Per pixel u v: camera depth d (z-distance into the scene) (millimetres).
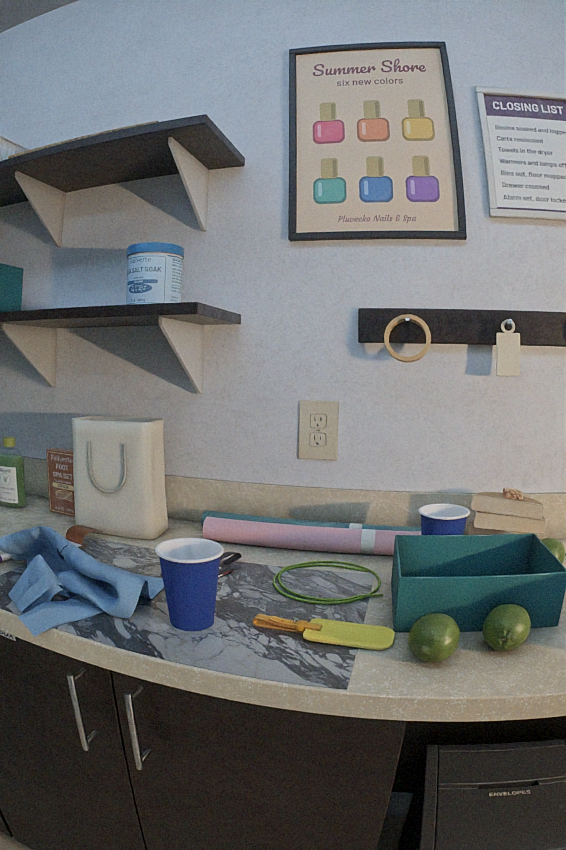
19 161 1010
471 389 1000
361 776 521
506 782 717
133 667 557
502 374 930
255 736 559
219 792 576
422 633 532
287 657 569
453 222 998
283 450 1104
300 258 1090
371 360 1054
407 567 793
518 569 755
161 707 594
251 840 565
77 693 593
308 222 1078
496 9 948
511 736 928
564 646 521
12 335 1092
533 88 939
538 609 585
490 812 637
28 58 1310
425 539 788
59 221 1235
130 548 938
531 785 700
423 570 788
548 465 955
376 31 1031
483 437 993
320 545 945
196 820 589
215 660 557
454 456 1010
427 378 1024
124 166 1094
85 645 576
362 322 1040
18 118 1309
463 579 607
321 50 1053
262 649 588
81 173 1117
